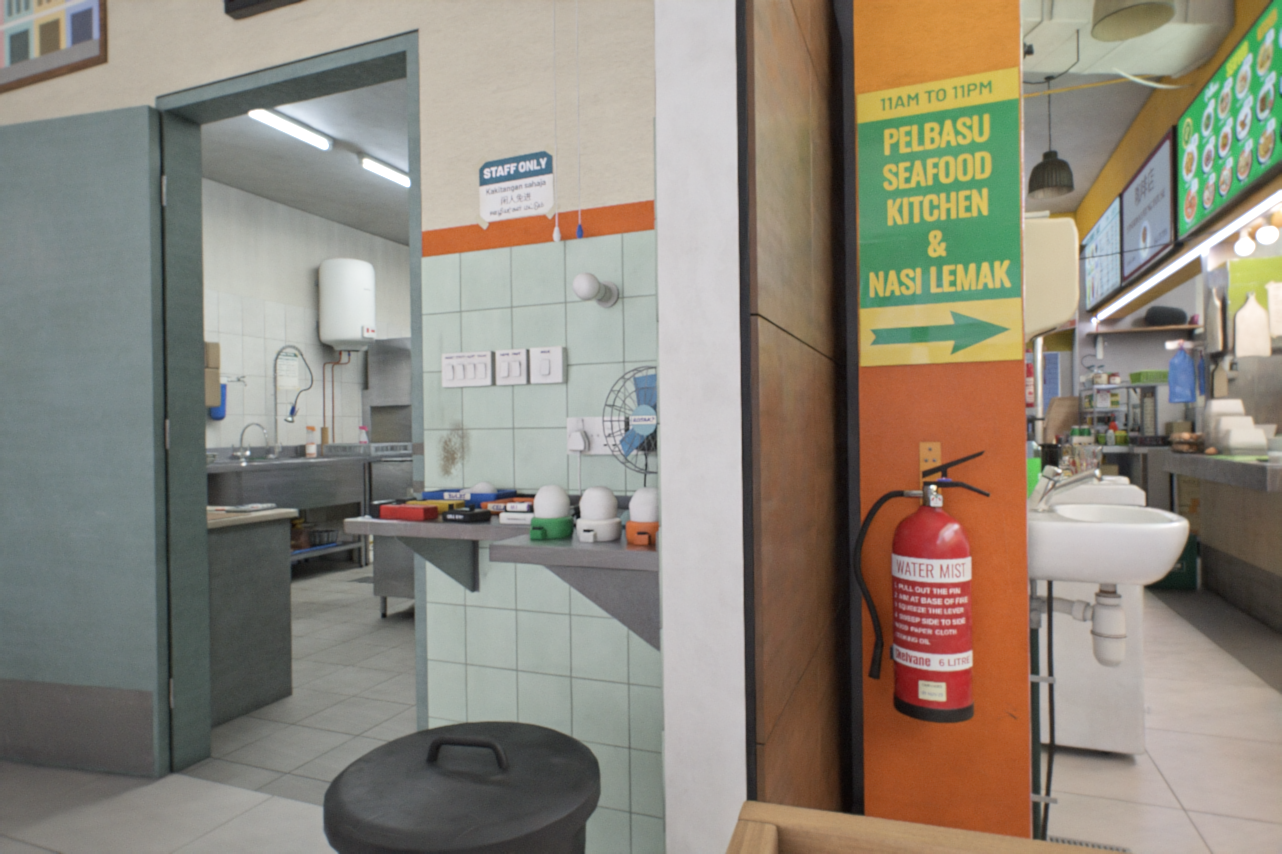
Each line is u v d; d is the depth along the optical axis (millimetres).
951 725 1643
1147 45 4385
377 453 6014
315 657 3488
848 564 2022
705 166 1062
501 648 1865
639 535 1176
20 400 2377
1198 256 5079
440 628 1932
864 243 1700
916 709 1506
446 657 1926
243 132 4567
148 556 2262
